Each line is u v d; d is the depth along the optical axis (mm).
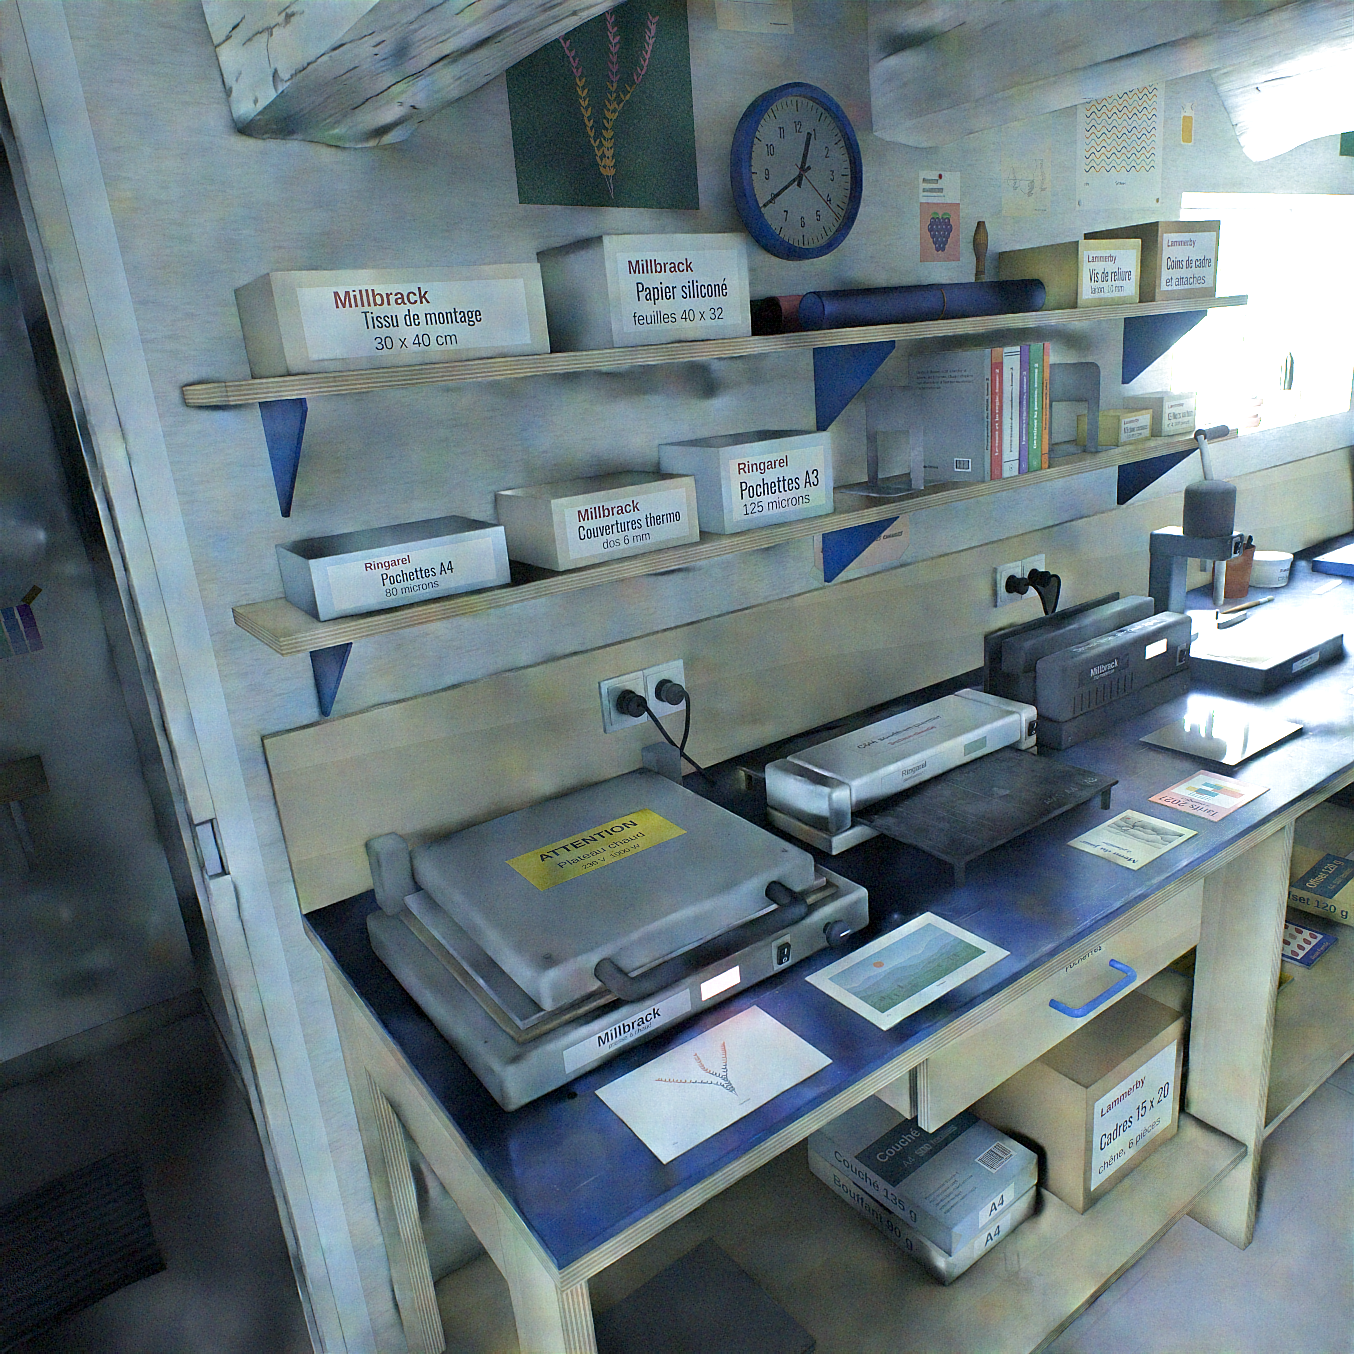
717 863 1159
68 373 1148
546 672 1501
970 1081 1133
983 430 1663
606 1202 853
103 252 1104
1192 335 2700
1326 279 2824
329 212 1228
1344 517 2928
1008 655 1682
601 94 1396
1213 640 1986
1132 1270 1756
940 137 1715
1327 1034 1954
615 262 1236
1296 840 2657
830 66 1610
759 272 1609
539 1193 868
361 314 1074
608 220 1441
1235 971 1655
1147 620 1789
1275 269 2882
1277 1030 1977
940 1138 1650
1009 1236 1585
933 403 1732
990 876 1301
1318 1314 1652
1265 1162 1951
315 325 1051
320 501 1288
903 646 1943
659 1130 924
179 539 1203
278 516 1262
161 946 2634
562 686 1522
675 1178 871
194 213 1147
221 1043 2512
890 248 1757
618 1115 947
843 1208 1663
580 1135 929
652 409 1544
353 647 1349
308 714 1331
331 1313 1527
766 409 1670
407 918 1208
